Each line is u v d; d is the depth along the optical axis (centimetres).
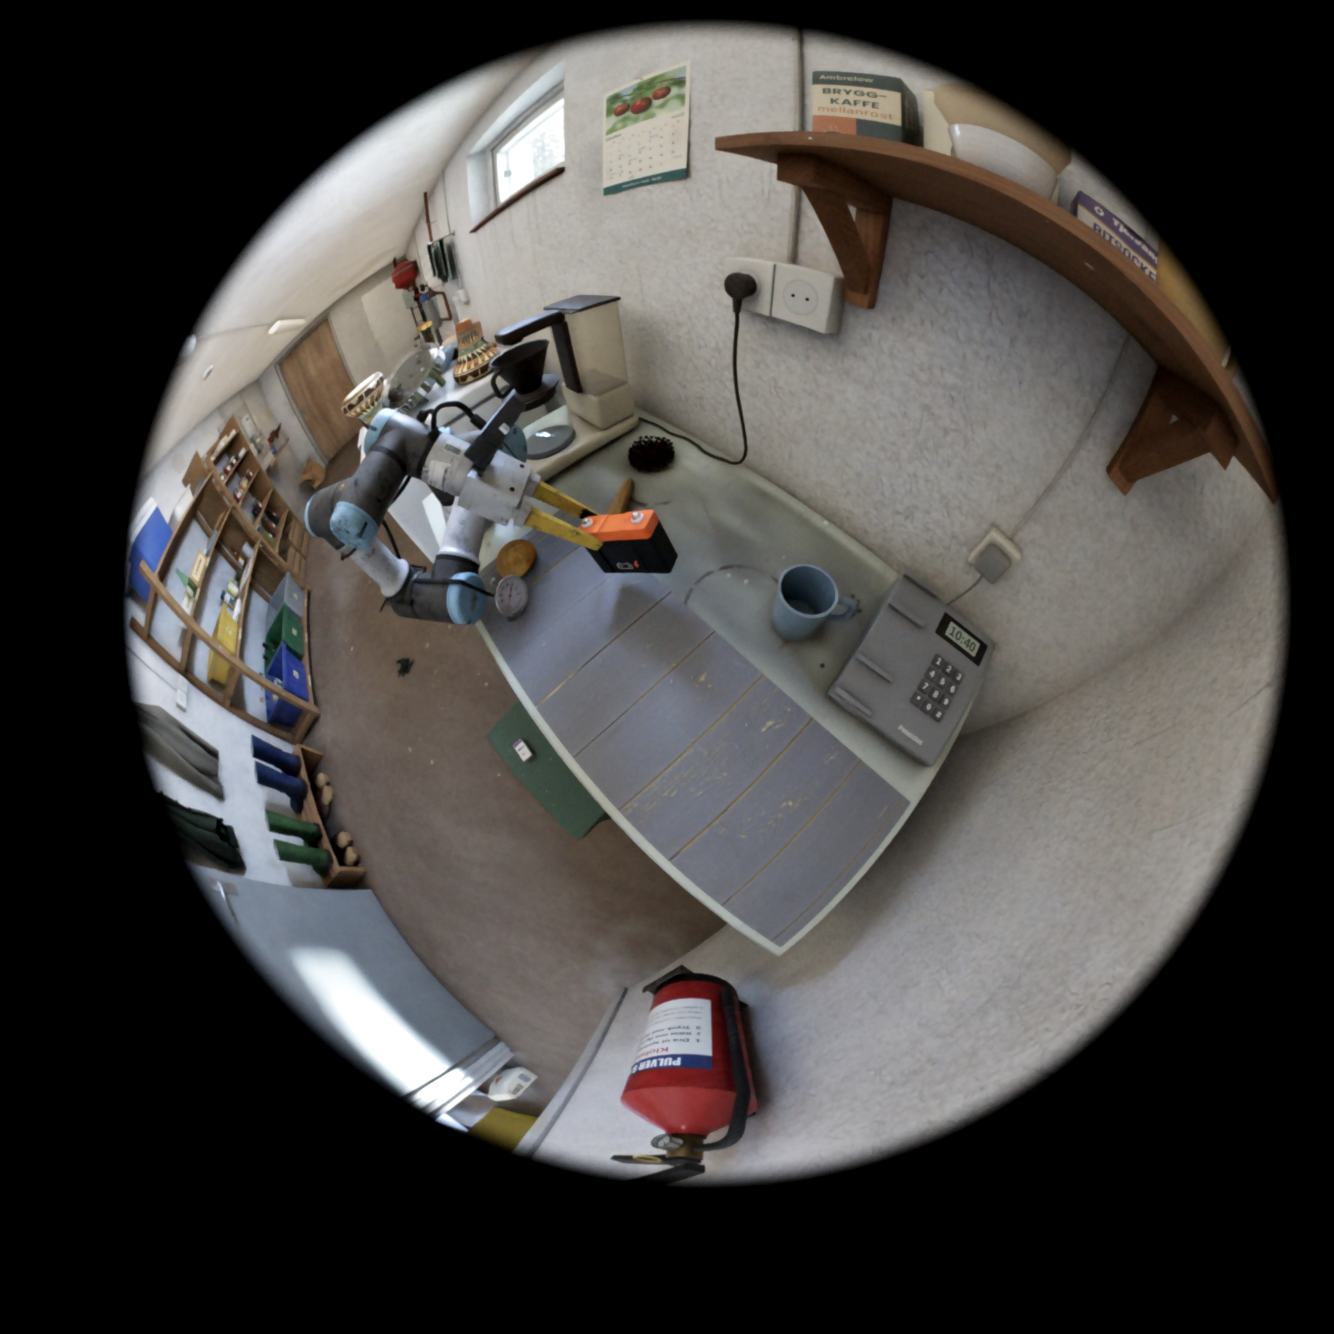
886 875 47.3
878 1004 17.2
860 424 42.9
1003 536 34.5
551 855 89.4
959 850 35.7
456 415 73.6
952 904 26.4
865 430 43.0
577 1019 50.9
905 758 39.9
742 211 25.7
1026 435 24.8
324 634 124.5
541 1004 52.6
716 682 45.6
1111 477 16.1
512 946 67.3
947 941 20.4
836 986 26.3
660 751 41.2
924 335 26.6
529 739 67.0
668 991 31.0
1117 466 14.7
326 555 156.1
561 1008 53.3
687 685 45.4
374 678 115.2
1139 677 17.8
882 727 40.3
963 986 10.9
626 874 88.2
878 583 53.1
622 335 62.9
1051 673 37.5
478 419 27.4
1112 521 19.3
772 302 34.1
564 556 55.4
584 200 32.9
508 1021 41.0
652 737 42.0
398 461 25.1
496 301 86.9
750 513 59.8
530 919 75.4
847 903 48.5
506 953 64.8
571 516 59.7
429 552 93.9
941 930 23.3
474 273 79.7
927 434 36.0
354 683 112.6
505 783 100.6
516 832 92.2
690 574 53.7
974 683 39.0
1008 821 30.4
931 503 42.3
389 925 51.4
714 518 59.2
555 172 24.2
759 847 35.2
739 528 58.1
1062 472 22.7
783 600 41.8
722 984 34.0
